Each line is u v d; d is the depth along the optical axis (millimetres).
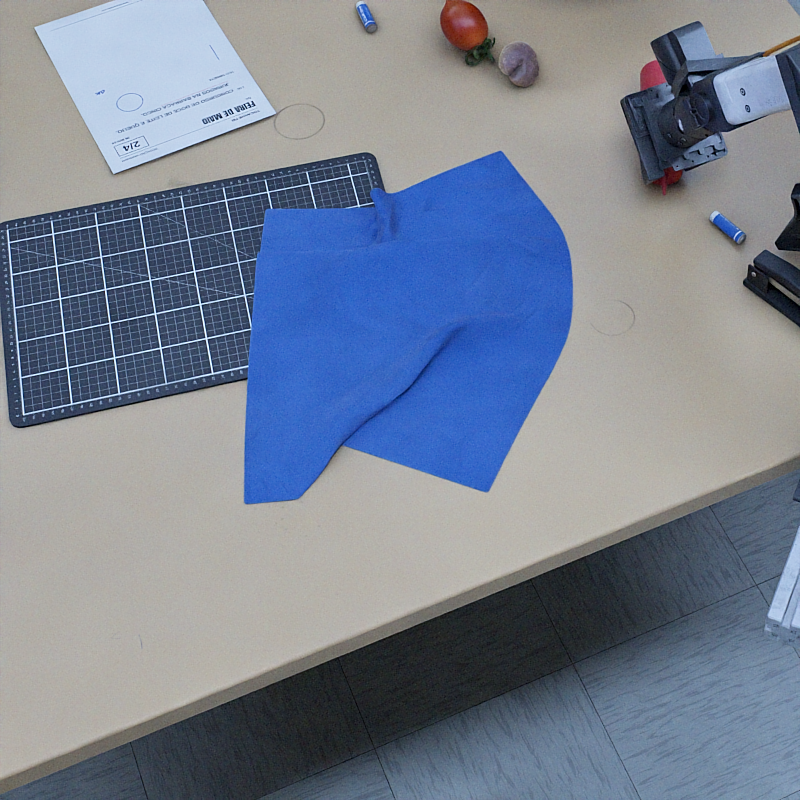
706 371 1979
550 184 2166
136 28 2334
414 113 2243
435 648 2573
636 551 2691
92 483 1858
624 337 2008
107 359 1963
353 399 1923
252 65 2295
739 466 1894
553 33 2352
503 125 2233
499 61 2262
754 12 2391
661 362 1986
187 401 1932
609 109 2257
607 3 2396
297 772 2440
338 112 2240
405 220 2117
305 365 1964
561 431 1918
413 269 2054
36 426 1904
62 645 1731
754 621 2616
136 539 1813
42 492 1848
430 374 1964
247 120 2220
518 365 1976
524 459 1892
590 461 1893
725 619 2617
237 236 2091
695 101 1918
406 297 2033
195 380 1947
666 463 1894
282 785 2427
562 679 2545
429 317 2016
